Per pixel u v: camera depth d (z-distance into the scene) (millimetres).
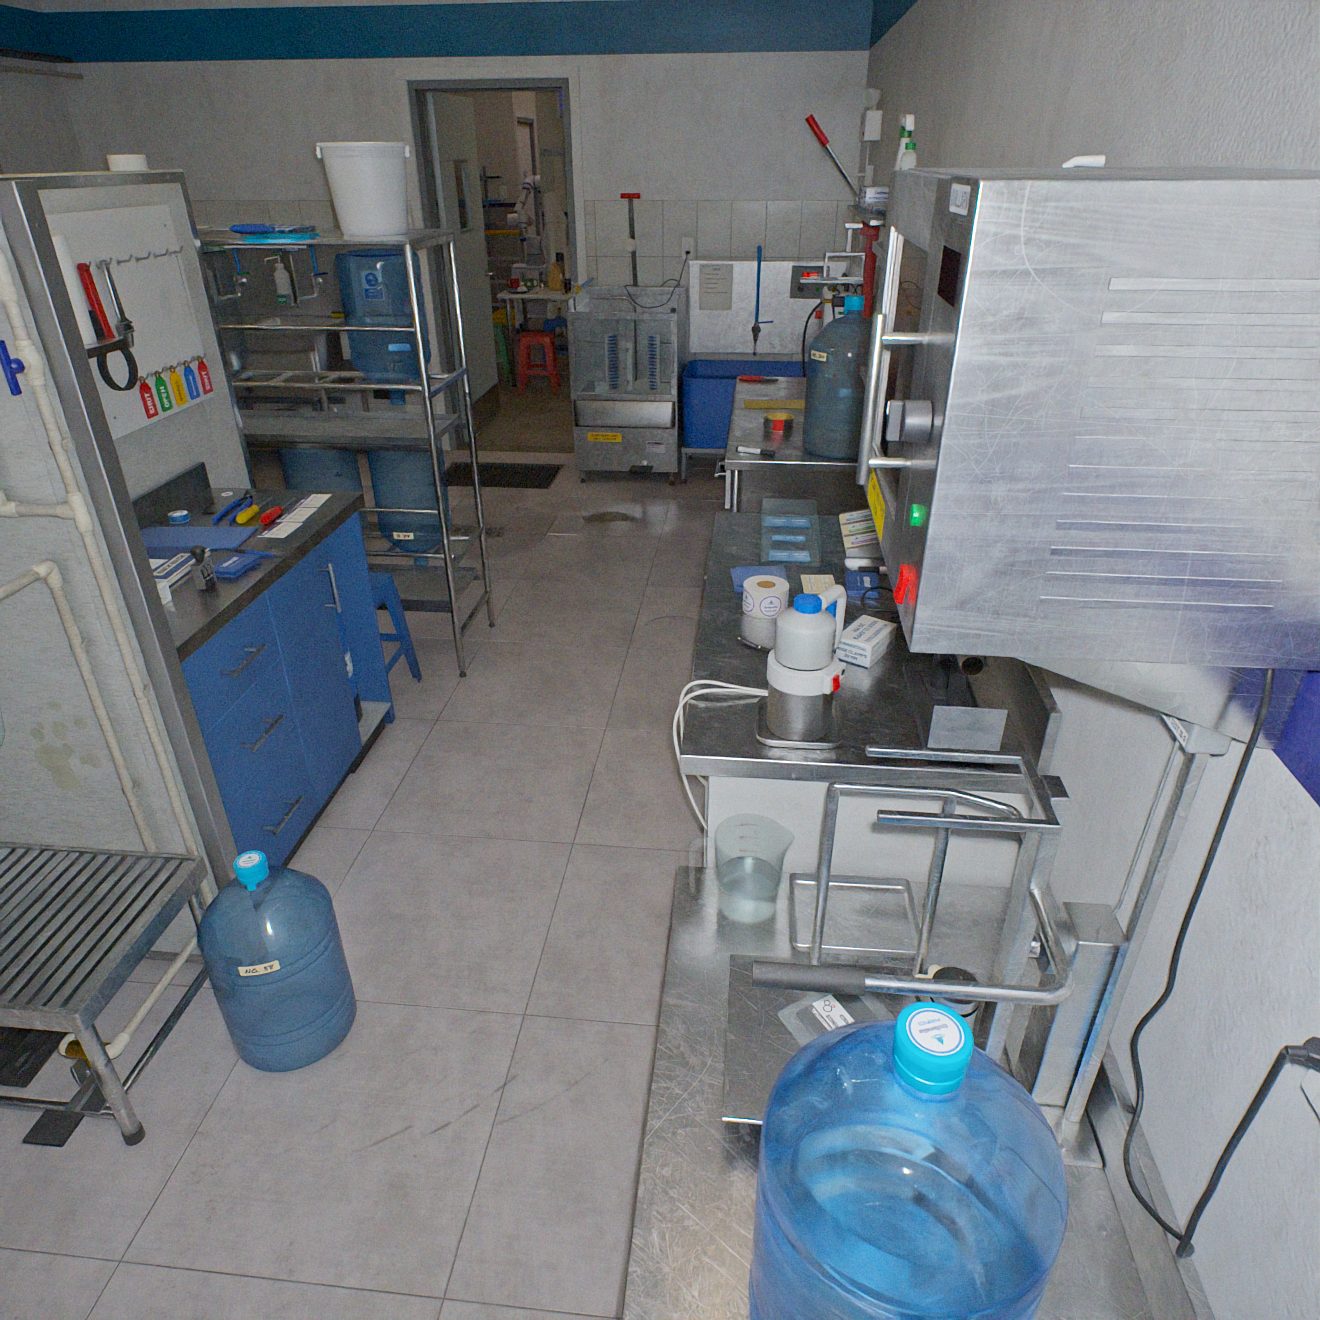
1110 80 1351
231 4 5000
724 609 2020
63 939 1778
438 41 4984
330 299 5700
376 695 3081
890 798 1534
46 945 1822
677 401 5177
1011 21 1934
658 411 5207
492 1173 1773
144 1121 1872
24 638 1812
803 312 5449
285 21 5012
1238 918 904
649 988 2164
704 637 1904
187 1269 1625
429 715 3222
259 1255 1643
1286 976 821
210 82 5196
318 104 5194
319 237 2799
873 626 1835
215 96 5228
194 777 1941
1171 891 1046
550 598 4066
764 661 1813
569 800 2795
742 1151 1163
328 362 5439
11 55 4806
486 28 4931
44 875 1935
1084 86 1461
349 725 2765
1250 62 958
